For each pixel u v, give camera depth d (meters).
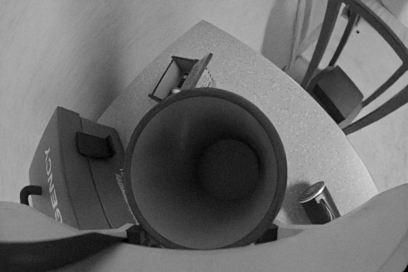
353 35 0.781
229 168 0.165
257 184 0.127
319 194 0.098
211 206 0.131
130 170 0.089
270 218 0.052
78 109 0.356
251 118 0.074
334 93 0.631
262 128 0.067
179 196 0.121
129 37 0.305
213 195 0.163
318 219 0.093
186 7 0.317
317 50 0.464
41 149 0.156
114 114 0.270
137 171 0.094
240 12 0.407
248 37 0.523
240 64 0.197
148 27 0.312
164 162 0.121
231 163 0.165
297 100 0.156
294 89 0.160
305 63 0.964
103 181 0.155
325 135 0.133
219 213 0.114
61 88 0.283
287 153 0.147
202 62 0.144
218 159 0.172
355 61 0.760
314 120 0.142
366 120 0.358
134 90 0.264
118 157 0.208
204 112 0.104
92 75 0.318
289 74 1.002
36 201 0.143
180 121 0.110
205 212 0.116
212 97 0.081
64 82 0.280
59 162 0.119
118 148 0.222
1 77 0.148
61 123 0.148
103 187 0.149
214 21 0.393
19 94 0.207
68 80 0.284
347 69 0.792
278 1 0.431
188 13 0.334
